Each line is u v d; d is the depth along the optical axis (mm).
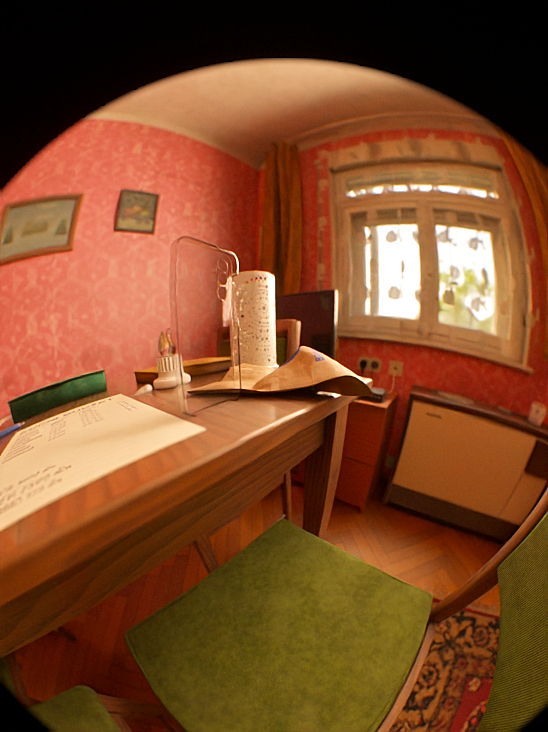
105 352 773
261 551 379
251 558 363
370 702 119
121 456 113
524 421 538
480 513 719
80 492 78
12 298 258
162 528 164
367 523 983
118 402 249
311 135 489
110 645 341
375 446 869
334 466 447
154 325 944
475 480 707
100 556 113
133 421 173
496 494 645
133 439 137
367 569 332
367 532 929
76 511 66
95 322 675
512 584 103
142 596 569
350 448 951
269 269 1102
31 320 392
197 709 107
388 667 164
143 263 740
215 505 216
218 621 241
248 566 346
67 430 155
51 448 117
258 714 115
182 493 110
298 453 341
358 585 303
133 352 900
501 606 100
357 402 844
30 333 411
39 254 266
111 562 122
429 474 852
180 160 474
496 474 632
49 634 230
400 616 236
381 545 848
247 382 317
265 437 161
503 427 573
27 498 61
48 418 205
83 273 514
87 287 566
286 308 968
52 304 454
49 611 63
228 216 971
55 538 52
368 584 303
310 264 1111
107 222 459
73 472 91
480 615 404
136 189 445
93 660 255
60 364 593
